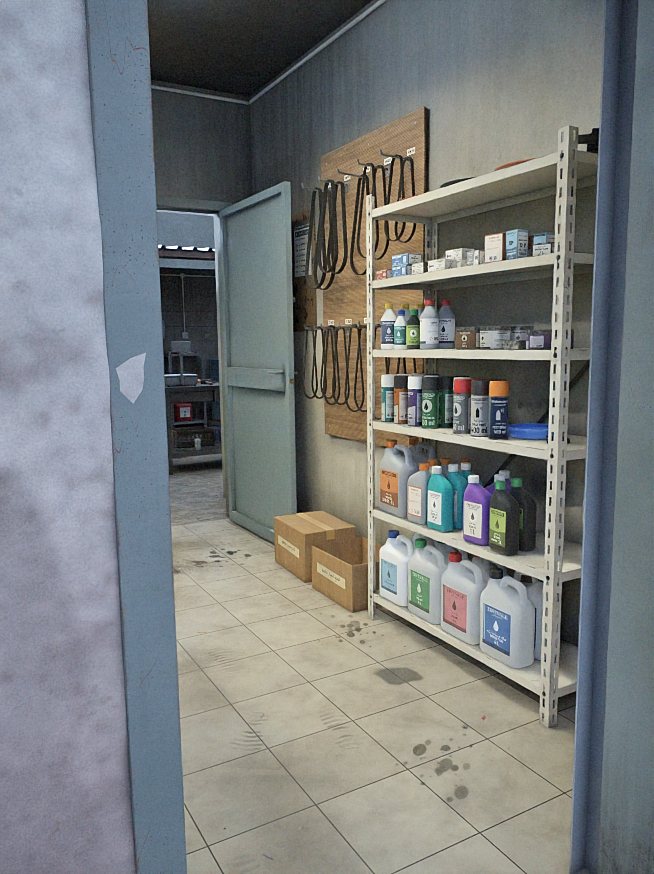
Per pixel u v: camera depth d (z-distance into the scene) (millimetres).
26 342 625
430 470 2760
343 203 3460
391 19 3142
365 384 3518
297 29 3547
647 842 1378
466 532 2457
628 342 1324
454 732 2163
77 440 661
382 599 2966
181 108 4297
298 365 4212
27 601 656
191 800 1857
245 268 4274
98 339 658
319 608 3188
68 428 656
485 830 1729
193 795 1877
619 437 1359
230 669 2602
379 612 3132
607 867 1471
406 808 1814
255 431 4347
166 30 3539
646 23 1240
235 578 3611
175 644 731
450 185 2377
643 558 1334
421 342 2619
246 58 3899
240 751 2077
